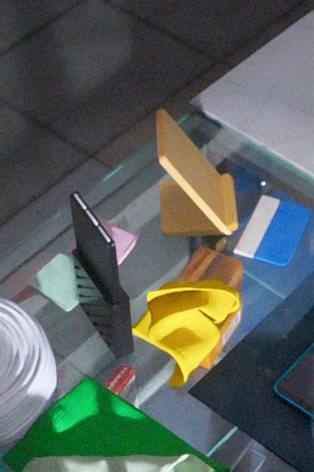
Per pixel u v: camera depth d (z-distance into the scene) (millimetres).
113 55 2912
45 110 2804
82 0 3045
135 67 2883
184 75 2862
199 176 1264
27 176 2680
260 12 2997
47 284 1255
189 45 2928
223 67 2875
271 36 2941
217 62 2888
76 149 2725
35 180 2673
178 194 1317
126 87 2842
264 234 1288
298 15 2988
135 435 1139
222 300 1215
